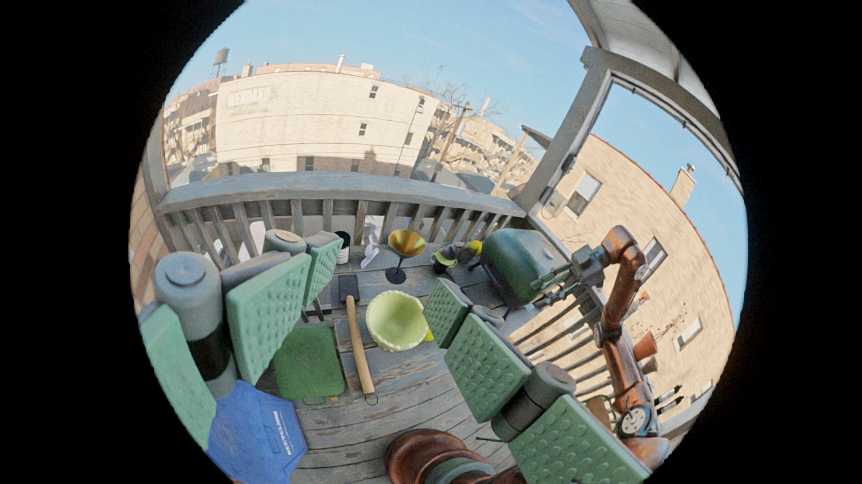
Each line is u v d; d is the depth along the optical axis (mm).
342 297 445
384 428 706
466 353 56
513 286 571
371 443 592
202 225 245
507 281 593
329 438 506
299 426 455
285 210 477
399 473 396
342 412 683
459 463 352
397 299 467
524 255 564
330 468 331
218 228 301
